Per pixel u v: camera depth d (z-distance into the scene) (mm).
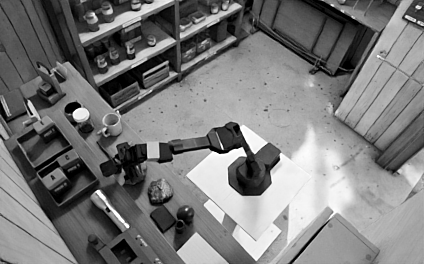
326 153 2596
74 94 1684
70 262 778
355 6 2433
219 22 3005
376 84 2316
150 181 1406
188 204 1351
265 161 1422
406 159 2357
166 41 2564
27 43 2085
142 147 970
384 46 2096
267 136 2670
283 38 3300
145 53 2469
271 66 3180
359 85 2443
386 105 2347
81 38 1971
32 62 2209
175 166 2462
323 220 553
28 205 773
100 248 885
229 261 1222
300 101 2920
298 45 3197
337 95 2987
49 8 1991
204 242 1248
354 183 2444
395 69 2127
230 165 1453
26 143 1095
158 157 972
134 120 2707
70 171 1002
